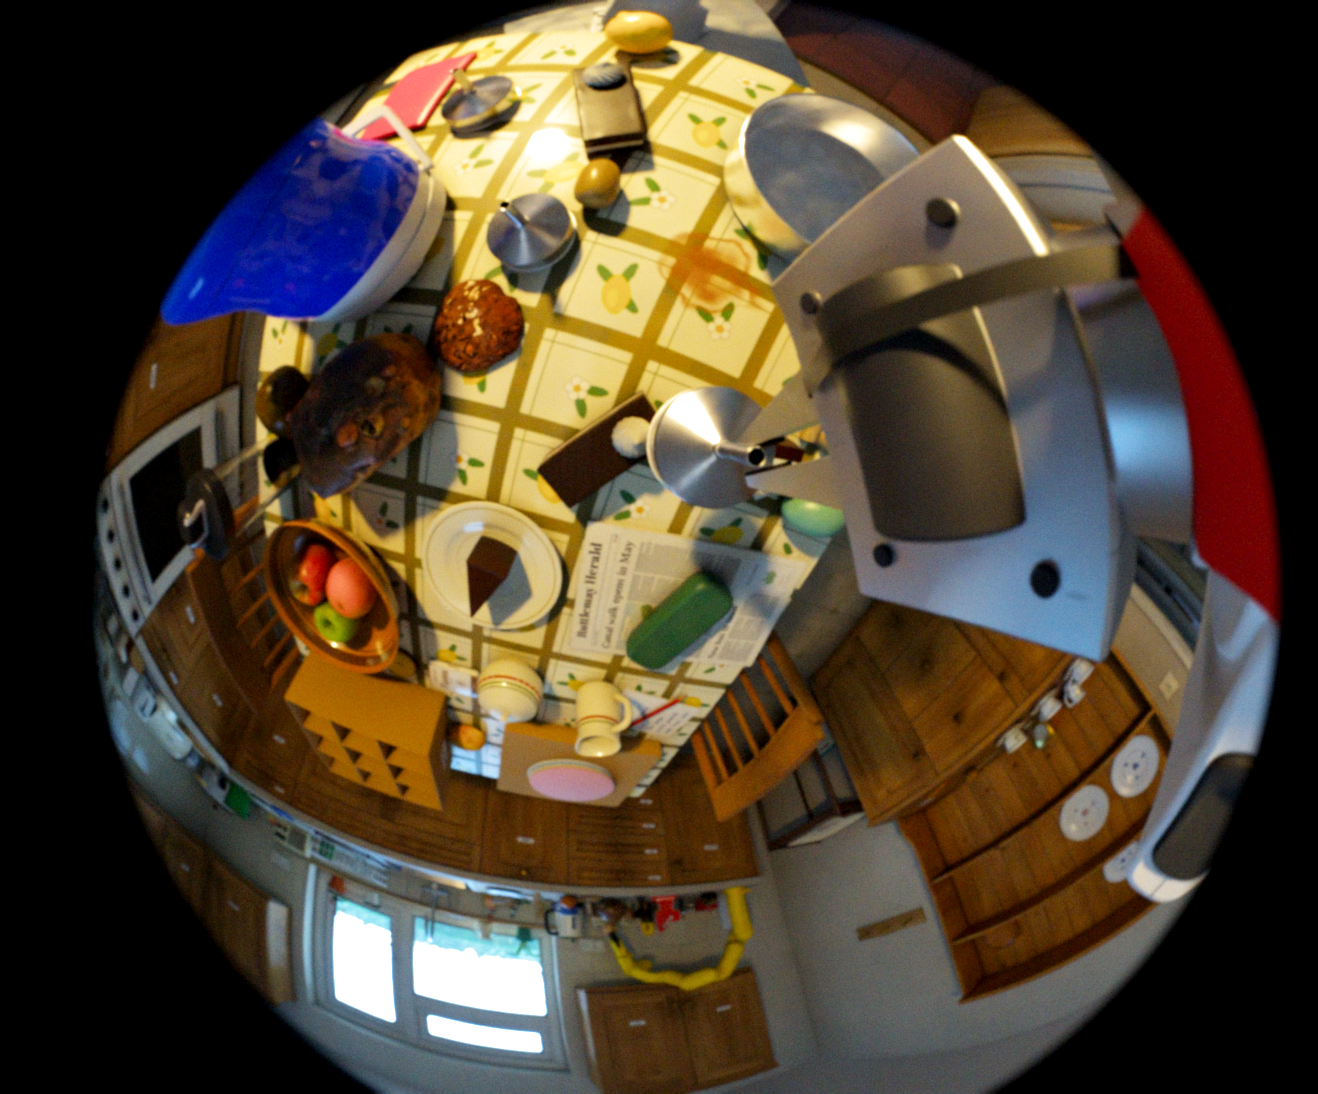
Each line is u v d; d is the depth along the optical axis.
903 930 1.088
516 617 0.445
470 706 0.565
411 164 0.086
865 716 1.466
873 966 1.079
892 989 0.880
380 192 0.081
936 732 1.114
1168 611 1.754
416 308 0.226
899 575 0.082
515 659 0.510
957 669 1.112
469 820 1.267
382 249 0.130
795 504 0.382
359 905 0.925
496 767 0.704
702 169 0.193
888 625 1.488
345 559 0.333
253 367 0.503
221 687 0.640
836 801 1.429
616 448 0.308
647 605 0.477
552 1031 0.828
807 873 1.857
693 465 0.204
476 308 0.235
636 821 1.637
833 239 0.053
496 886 1.088
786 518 0.398
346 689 0.425
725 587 0.445
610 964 1.283
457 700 0.552
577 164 0.172
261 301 0.068
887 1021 0.730
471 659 0.502
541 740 0.588
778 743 0.629
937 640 1.231
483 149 0.131
